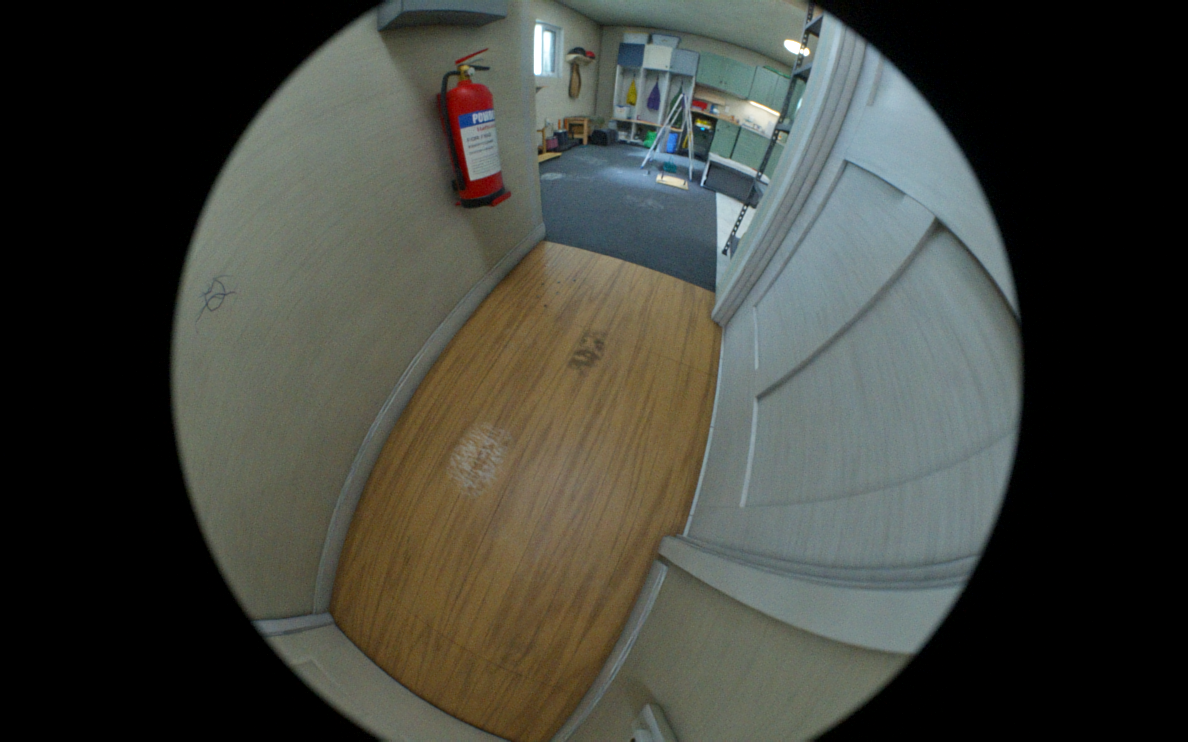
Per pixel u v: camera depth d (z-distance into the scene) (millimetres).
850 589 79
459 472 639
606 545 576
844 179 259
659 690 176
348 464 493
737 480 486
